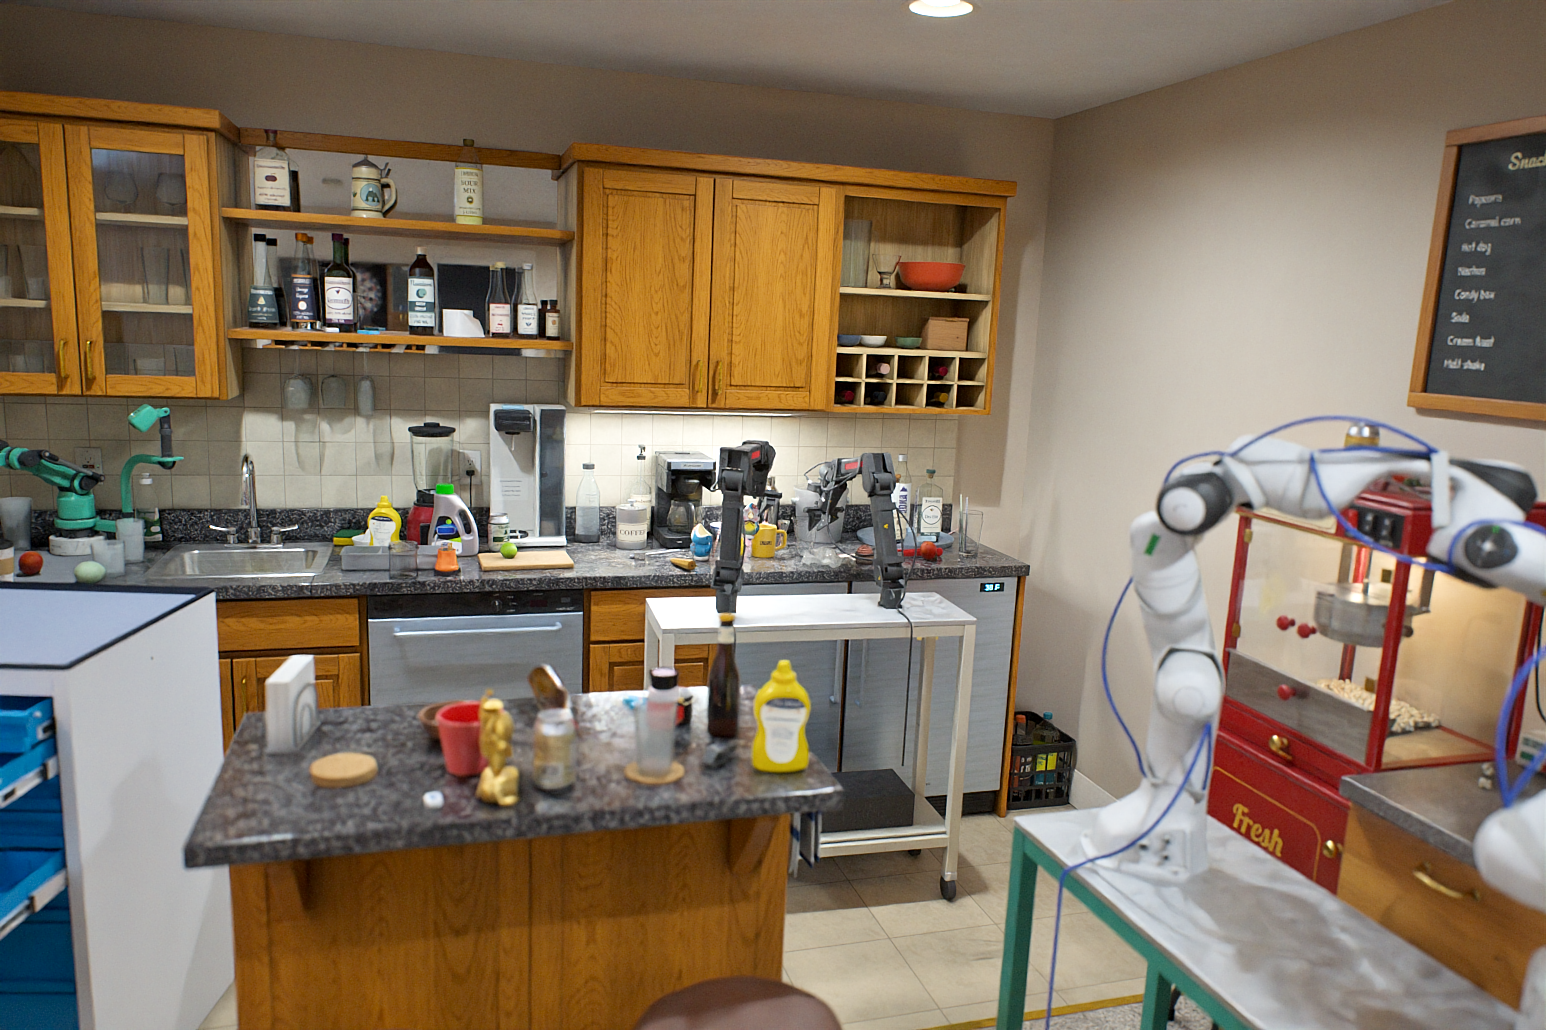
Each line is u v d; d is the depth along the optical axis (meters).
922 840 3.249
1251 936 1.745
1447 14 2.512
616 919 2.026
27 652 2.130
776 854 2.095
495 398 3.695
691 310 3.524
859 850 3.201
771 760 1.913
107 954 2.183
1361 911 2.023
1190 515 1.772
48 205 2.957
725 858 2.068
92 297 3.026
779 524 3.799
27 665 2.006
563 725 1.783
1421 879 1.845
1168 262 3.480
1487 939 1.779
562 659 3.309
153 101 3.261
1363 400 2.752
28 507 3.353
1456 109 2.492
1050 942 3.109
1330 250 2.848
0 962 2.132
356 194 3.327
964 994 2.849
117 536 3.429
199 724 2.539
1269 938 1.742
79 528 3.224
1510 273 2.358
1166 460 3.501
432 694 3.215
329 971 1.887
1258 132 3.093
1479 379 2.431
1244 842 2.070
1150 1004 2.302
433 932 1.928
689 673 3.442
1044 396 4.201
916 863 3.529
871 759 3.696
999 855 3.608
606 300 3.435
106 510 3.407
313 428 3.547
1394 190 2.656
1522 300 2.333
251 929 1.832
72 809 2.063
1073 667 4.030
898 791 3.294
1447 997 1.605
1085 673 3.955
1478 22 2.437
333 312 3.357
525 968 1.988
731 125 3.765
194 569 3.348
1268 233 3.060
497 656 3.250
